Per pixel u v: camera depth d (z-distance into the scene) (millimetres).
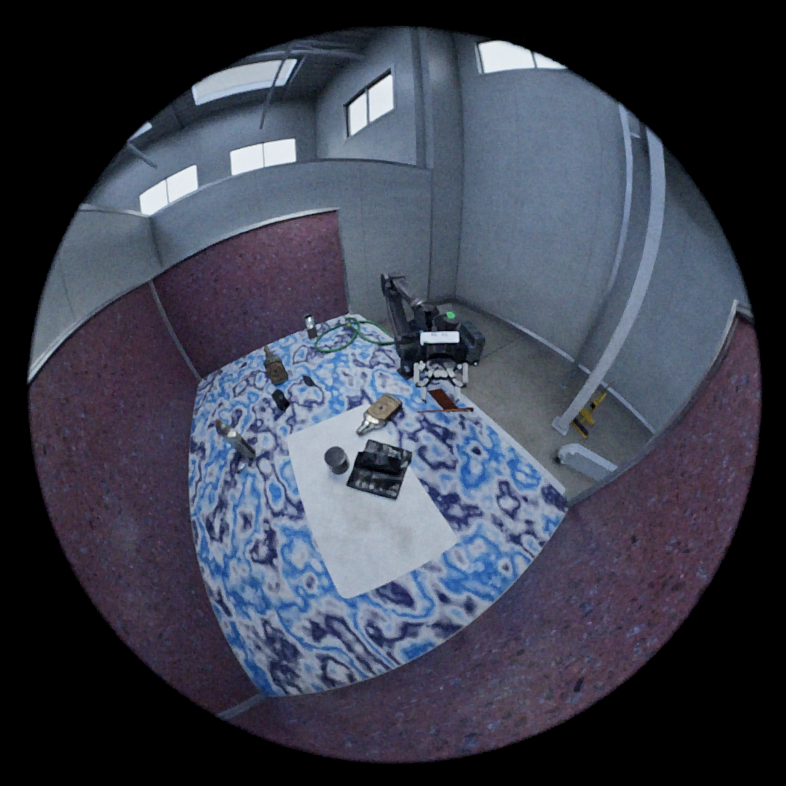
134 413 324
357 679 166
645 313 1003
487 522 479
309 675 153
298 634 251
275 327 1125
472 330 2062
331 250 1028
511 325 2740
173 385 639
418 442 677
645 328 1067
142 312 413
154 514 259
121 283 348
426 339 480
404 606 336
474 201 2083
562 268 1702
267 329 1099
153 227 531
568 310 1908
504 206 1806
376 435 695
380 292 2623
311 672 163
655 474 154
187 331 760
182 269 560
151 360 481
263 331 1090
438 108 889
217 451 630
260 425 727
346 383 882
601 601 81
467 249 2715
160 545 215
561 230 1425
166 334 633
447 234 2542
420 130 1241
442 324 503
